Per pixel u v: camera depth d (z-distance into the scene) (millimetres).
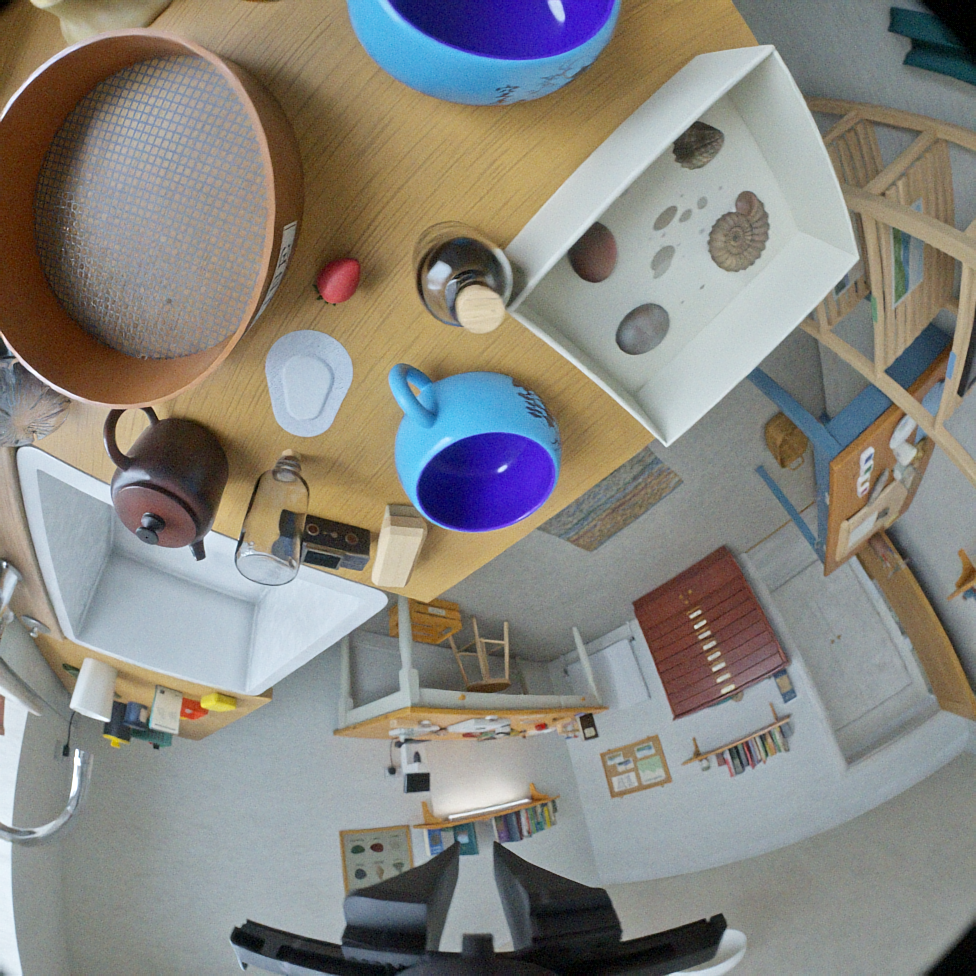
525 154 148
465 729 1830
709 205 166
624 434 303
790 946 412
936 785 643
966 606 758
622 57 105
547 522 1891
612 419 289
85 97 61
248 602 824
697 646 2327
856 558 3076
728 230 167
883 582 1590
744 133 127
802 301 167
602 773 2743
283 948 60
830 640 3004
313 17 78
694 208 168
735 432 1625
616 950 58
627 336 215
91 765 248
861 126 272
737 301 210
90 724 997
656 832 2115
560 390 263
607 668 3151
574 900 76
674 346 242
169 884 760
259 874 1068
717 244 175
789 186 140
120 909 512
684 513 2066
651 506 1943
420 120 130
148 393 163
